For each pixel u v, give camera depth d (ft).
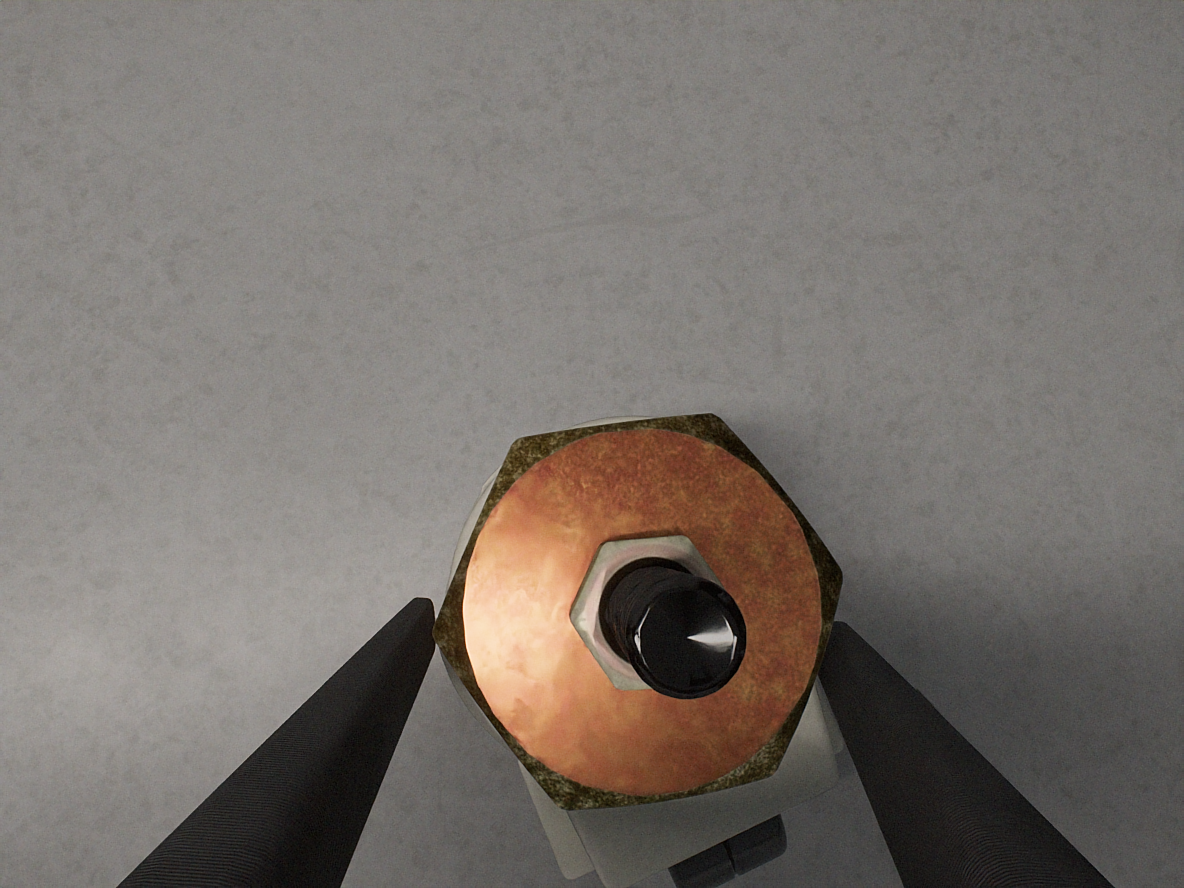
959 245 0.682
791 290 0.668
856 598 0.633
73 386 0.624
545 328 0.652
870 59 0.703
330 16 0.682
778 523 0.324
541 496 0.321
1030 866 0.222
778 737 0.313
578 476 0.323
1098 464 0.660
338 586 0.613
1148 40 0.721
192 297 0.639
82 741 0.587
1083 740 0.626
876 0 0.712
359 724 0.285
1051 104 0.706
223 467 0.621
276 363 0.635
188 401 0.627
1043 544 0.648
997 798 0.252
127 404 0.624
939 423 0.658
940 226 0.684
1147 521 0.655
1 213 0.641
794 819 0.606
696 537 0.322
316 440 0.628
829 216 0.679
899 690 0.320
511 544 0.317
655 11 0.699
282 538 0.616
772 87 0.694
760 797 0.396
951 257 0.680
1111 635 0.640
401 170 0.665
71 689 0.592
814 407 0.654
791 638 0.318
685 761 0.309
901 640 0.630
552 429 0.640
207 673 0.598
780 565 0.322
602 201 0.670
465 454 0.633
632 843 0.384
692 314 0.660
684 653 0.214
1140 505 0.657
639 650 0.212
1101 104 0.709
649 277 0.663
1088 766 0.623
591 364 0.649
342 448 0.628
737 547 0.322
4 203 0.642
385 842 0.588
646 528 0.321
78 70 0.662
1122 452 0.663
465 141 0.672
